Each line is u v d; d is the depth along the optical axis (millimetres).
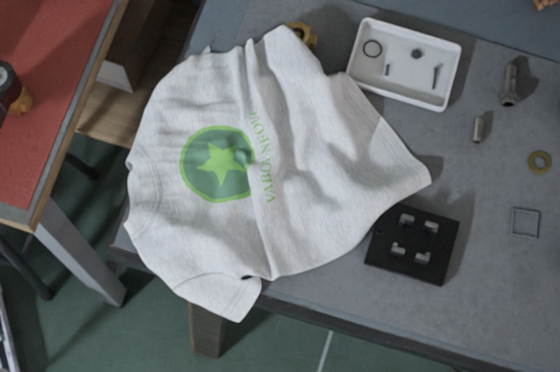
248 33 1191
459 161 1140
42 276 1913
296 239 1105
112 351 1868
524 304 1088
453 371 1186
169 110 1153
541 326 1080
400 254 1078
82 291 1904
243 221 1113
